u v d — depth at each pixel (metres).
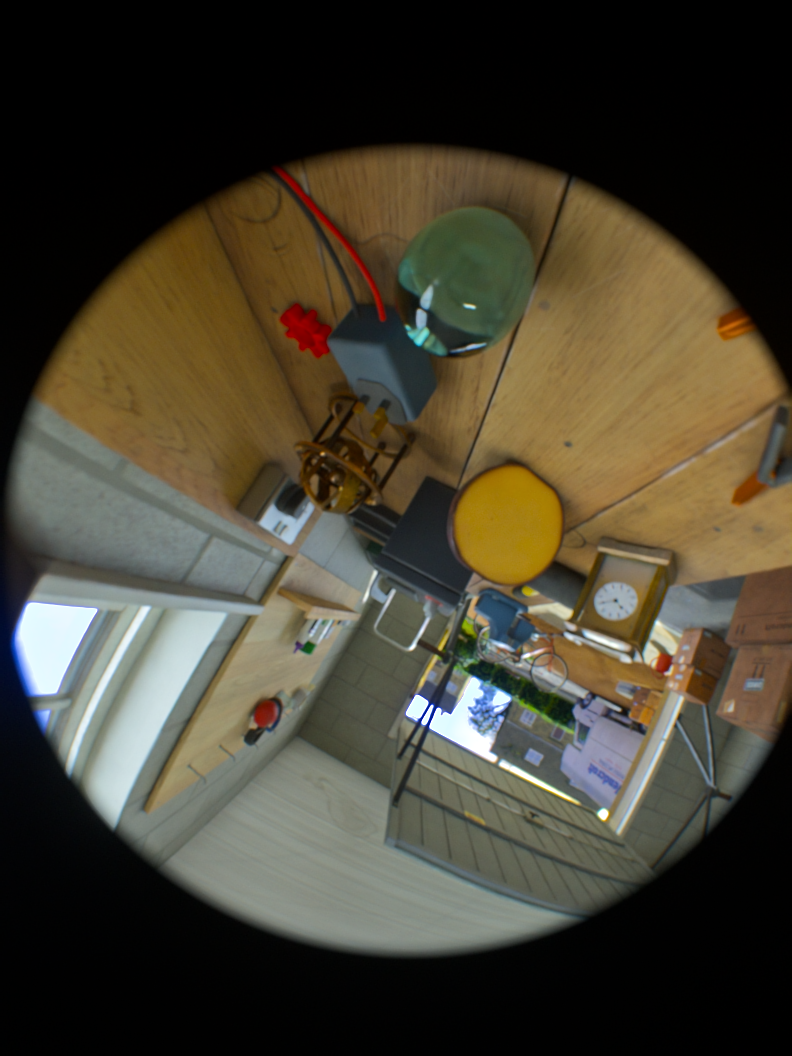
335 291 0.268
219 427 0.392
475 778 2.625
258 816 1.710
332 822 2.002
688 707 2.975
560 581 0.541
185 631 0.749
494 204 0.155
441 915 1.584
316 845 1.724
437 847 1.518
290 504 0.524
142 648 0.735
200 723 0.828
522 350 0.237
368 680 3.009
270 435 0.492
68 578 0.299
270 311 0.333
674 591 2.416
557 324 0.204
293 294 0.294
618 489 0.320
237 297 0.315
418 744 1.901
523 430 0.317
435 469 0.484
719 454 0.220
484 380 0.283
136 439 0.299
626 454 0.274
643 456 0.265
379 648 3.064
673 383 0.196
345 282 0.234
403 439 0.411
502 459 0.378
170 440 0.336
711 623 2.534
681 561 0.367
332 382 0.409
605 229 0.140
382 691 2.992
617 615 0.372
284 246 0.244
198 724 0.819
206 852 1.283
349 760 2.873
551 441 0.310
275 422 0.486
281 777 2.189
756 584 1.408
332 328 0.316
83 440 0.292
